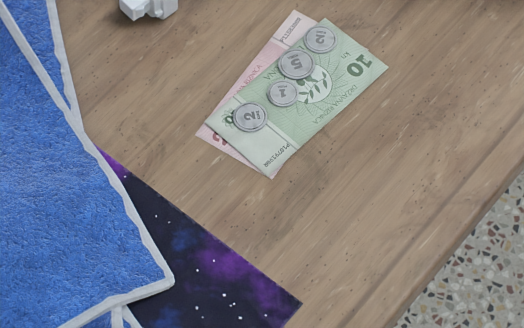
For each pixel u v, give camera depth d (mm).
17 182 932
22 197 922
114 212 931
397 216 947
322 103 992
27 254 900
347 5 1038
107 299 893
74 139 965
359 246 935
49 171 943
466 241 1953
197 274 922
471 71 1009
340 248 934
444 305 1902
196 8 1036
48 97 980
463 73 1008
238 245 935
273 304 912
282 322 905
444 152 973
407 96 997
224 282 919
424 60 1013
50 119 973
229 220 944
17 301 890
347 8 1037
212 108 990
